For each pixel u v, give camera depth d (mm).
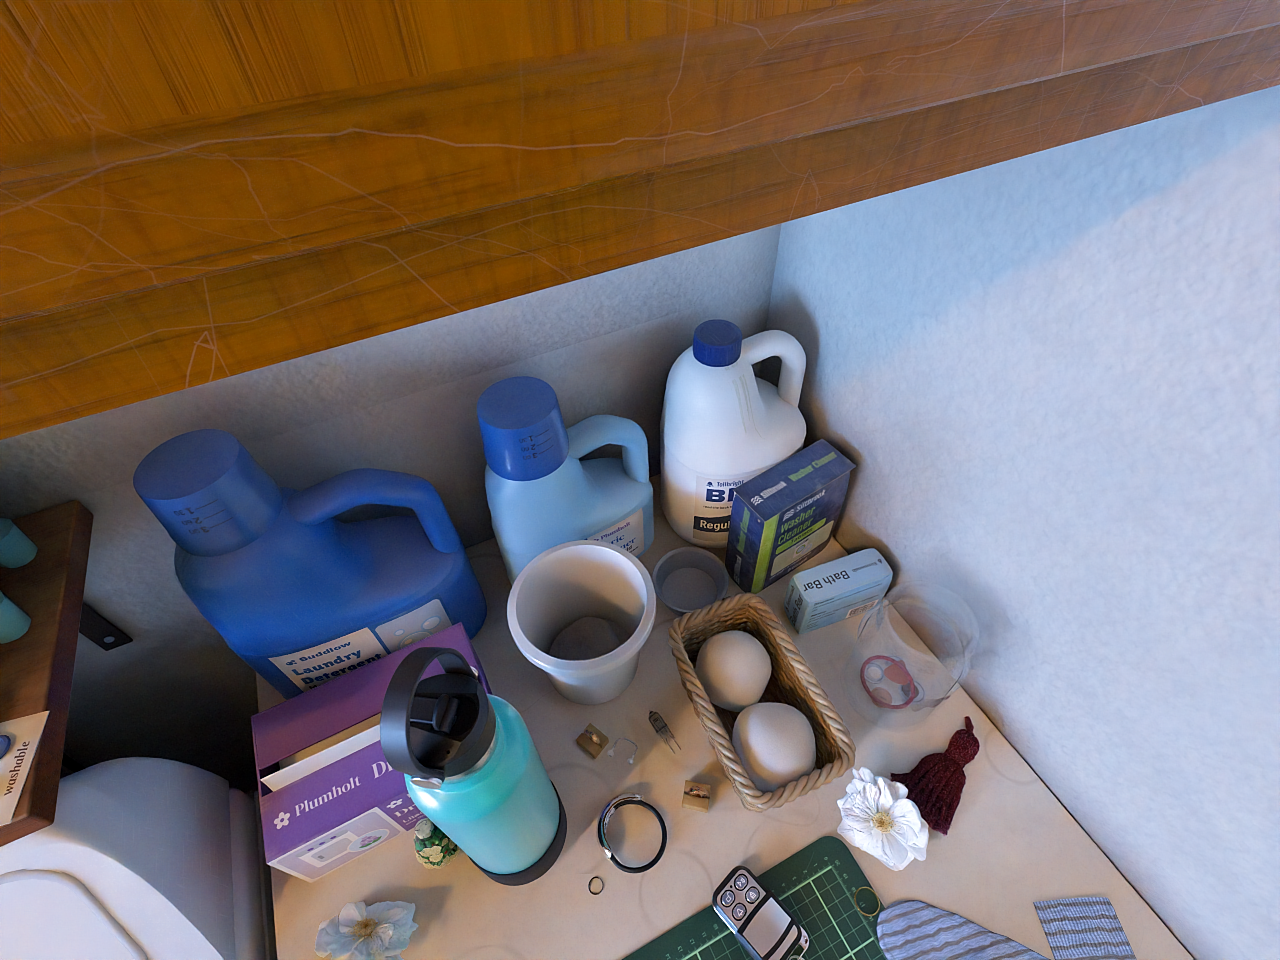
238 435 499
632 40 94
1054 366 396
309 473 552
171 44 72
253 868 522
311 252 113
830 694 587
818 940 463
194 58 74
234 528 425
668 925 473
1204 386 324
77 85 71
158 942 429
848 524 673
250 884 509
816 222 553
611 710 582
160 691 649
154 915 422
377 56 82
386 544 552
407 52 83
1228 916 418
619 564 568
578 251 136
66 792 402
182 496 395
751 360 568
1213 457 332
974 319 438
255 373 471
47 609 409
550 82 95
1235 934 417
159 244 90
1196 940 448
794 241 590
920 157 162
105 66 71
